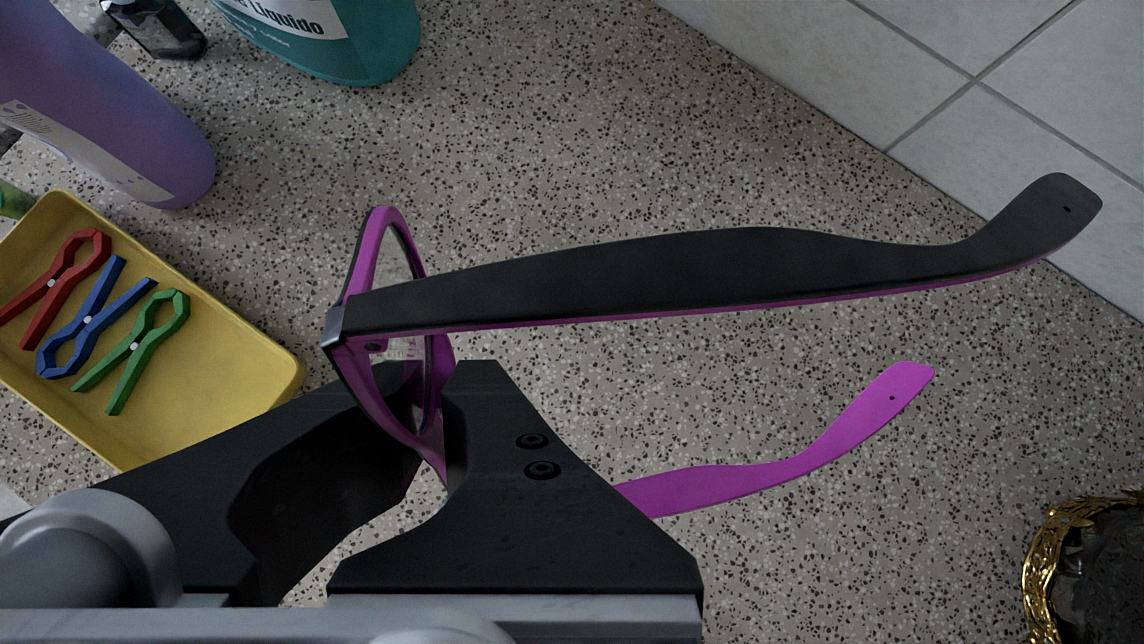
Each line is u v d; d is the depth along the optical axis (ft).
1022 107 1.224
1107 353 1.501
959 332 1.491
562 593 0.217
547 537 0.245
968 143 1.381
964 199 1.536
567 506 0.267
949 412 1.456
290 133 1.491
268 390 1.374
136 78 1.249
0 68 0.909
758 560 1.378
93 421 1.334
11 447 1.339
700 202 1.514
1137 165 1.180
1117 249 1.379
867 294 0.291
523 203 1.490
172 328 1.362
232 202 1.455
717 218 1.509
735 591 1.364
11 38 0.899
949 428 1.450
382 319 0.269
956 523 1.413
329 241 1.451
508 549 0.238
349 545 1.340
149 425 1.349
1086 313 1.515
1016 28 1.099
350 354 0.283
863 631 1.363
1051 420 1.466
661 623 0.204
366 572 0.226
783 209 1.521
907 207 1.539
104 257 1.392
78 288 1.390
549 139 1.522
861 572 1.385
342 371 0.294
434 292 0.274
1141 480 1.452
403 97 1.521
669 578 0.220
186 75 1.502
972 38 1.165
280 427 0.348
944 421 1.452
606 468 1.395
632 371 1.435
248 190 1.462
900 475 1.426
